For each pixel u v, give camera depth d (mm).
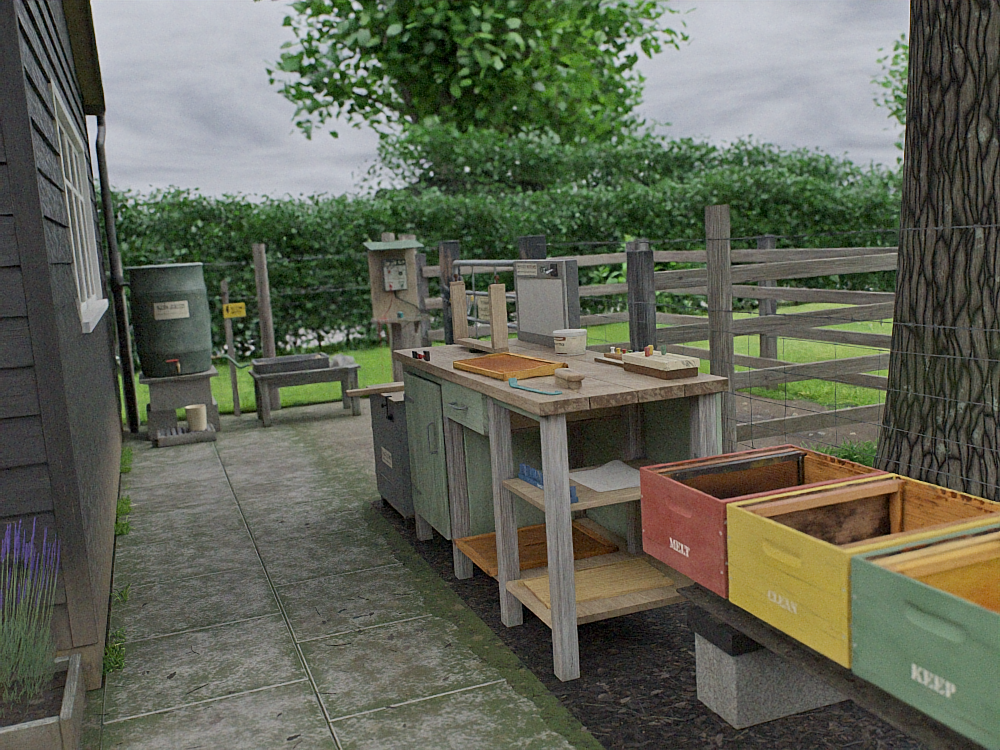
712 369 3964
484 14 20407
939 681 1692
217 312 11305
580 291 8914
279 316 12240
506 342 3734
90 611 2953
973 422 3908
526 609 3419
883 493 2364
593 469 3230
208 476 5788
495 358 3497
